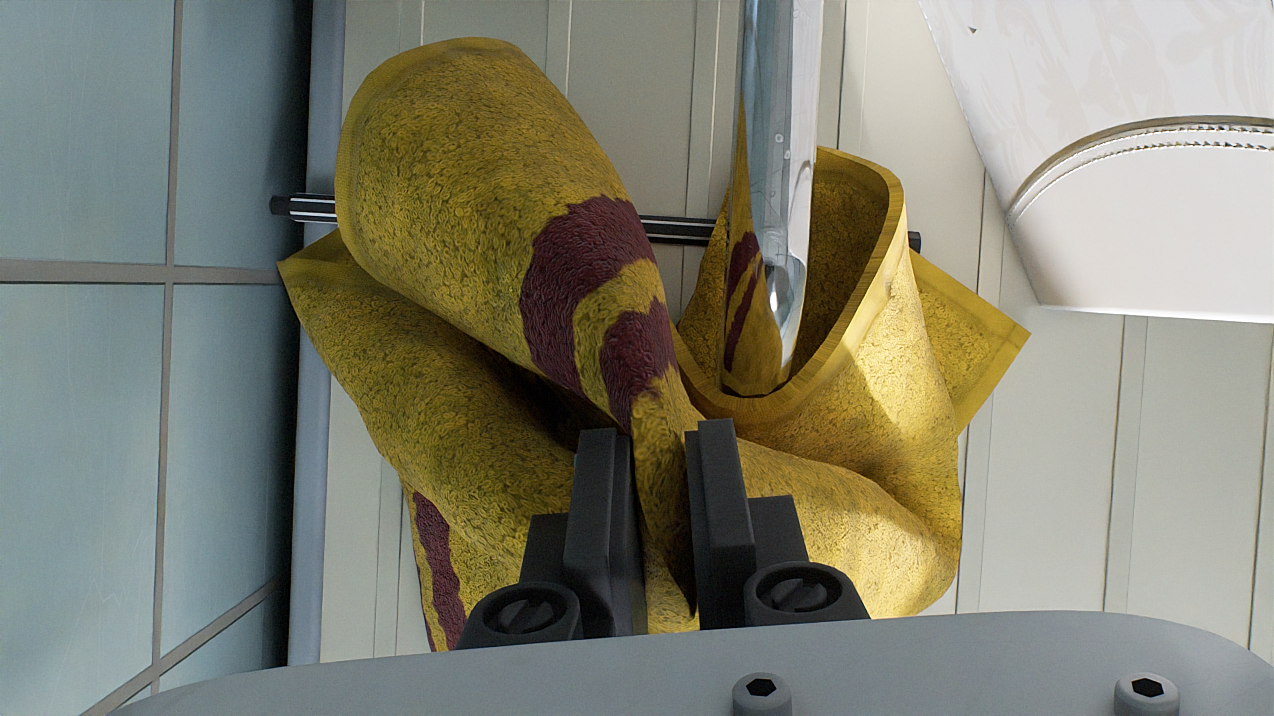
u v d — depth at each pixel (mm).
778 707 82
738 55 249
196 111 301
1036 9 260
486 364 238
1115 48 229
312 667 95
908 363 295
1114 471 350
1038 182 305
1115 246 270
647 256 201
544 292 188
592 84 350
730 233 246
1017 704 83
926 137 348
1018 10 271
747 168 242
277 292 368
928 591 290
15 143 222
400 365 226
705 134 349
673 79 349
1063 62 257
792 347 256
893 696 85
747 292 243
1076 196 282
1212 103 201
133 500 278
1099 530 352
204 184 309
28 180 227
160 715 91
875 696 85
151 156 278
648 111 350
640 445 164
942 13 328
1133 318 348
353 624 359
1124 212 257
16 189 223
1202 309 238
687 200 350
